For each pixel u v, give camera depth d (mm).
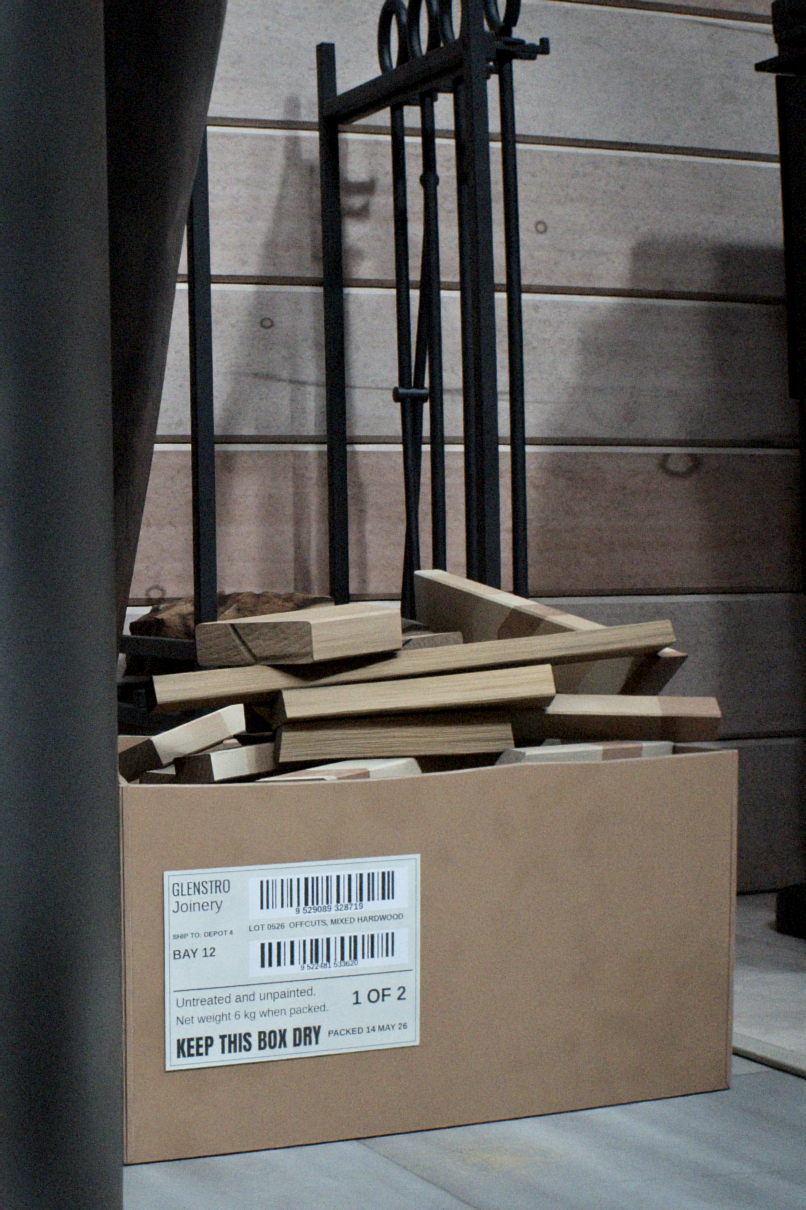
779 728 1860
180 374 1711
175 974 1087
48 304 369
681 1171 1033
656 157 1811
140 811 1080
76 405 373
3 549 366
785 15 1632
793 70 1643
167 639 1479
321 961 1110
